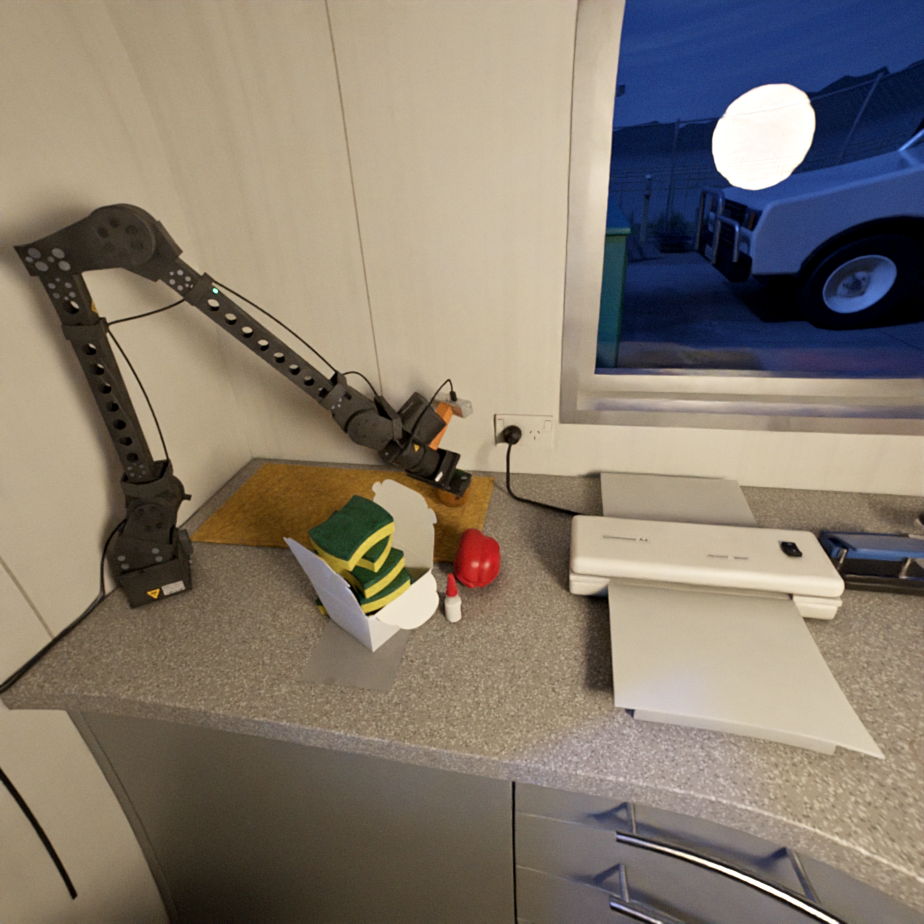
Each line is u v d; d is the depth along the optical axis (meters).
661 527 0.823
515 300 0.960
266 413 1.196
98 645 0.778
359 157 0.897
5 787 0.784
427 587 0.723
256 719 0.659
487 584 0.841
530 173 0.857
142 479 0.784
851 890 0.620
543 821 0.713
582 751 0.598
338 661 0.727
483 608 0.797
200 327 1.071
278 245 1.000
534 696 0.663
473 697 0.667
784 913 0.671
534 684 0.678
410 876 0.871
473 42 0.789
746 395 1.051
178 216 0.996
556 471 1.117
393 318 1.024
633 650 0.672
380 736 0.629
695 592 0.752
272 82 0.869
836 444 0.969
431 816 0.768
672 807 0.572
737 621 0.702
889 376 1.003
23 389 0.736
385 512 0.668
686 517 0.910
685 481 1.007
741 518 0.899
